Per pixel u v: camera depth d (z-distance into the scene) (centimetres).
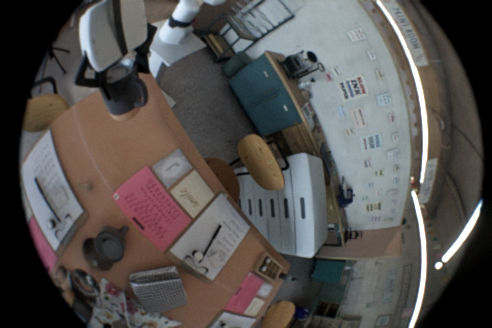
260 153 81.4
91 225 19.8
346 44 108.3
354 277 295.7
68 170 16.6
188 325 27.1
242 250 57.8
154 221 35.9
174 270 33.8
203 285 40.1
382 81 108.2
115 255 18.3
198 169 51.8
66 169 16.0
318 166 114.3
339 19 89.9
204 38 156.0
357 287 255.1
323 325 194.8
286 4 105.8
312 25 113.6
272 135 205.9
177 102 123.6
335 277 210.5
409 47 53.5
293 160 106.9
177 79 125.3
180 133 48.7
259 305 54.7
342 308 219.1
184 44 54.0
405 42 53.5
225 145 159.1
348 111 159.3
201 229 46.6
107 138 28.7
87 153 22.9
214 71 165.7
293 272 209.3
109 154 28.9
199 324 30.3
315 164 109.2
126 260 24.9
